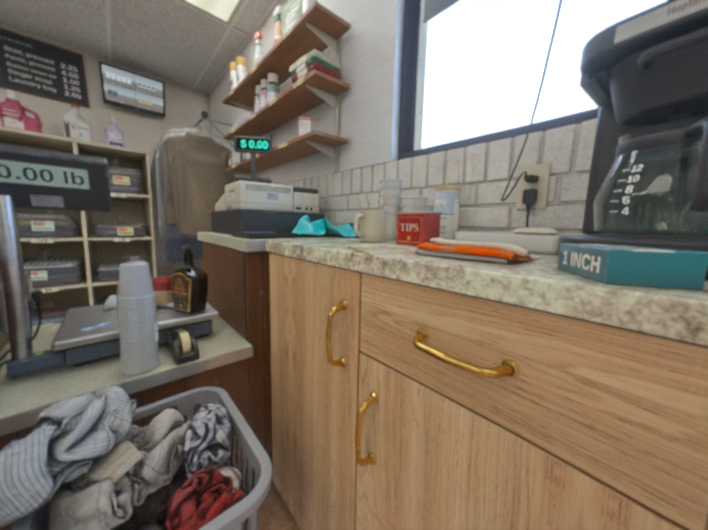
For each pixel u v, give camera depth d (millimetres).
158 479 536
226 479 526
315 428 702
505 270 359
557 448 309
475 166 840
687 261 265
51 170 680
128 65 2447
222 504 462
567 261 353
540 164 710
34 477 418
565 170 680
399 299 467
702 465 238
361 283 537
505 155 775
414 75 1089
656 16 345
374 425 533
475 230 860
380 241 831
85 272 2406
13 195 668
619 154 409
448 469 415
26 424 593
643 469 262
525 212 747
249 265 904
